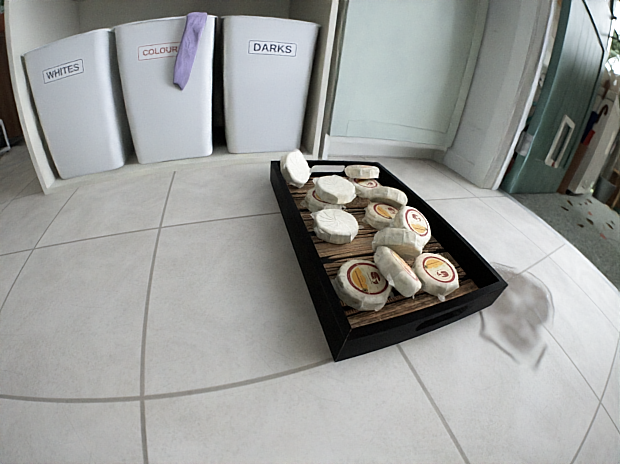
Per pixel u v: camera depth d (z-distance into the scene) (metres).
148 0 0.507
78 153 0.471
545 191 0.961
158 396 0.196
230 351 0.253
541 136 0.649
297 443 0.184
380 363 0.259
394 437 0.191
